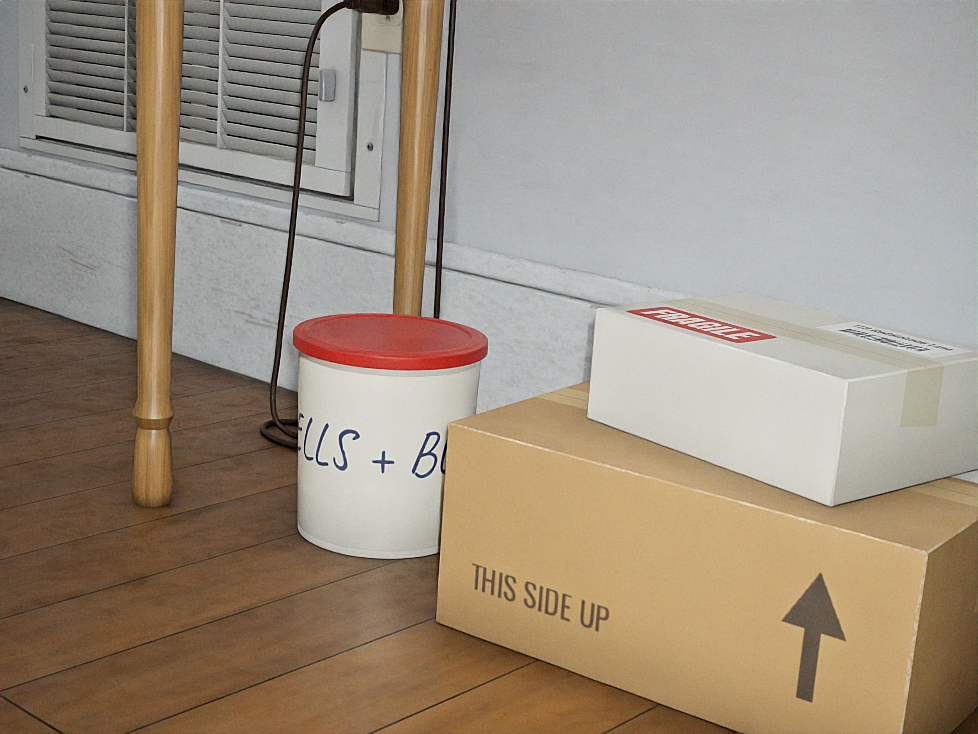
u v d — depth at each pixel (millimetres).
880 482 849
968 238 1029
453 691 874
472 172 1309
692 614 853
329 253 1413
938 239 1043
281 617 958
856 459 829
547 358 1260
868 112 1063
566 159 1241
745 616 833
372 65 1365
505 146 1281
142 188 1080
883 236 1069
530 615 920
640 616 874
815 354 862
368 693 864
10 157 1746
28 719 809
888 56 1048
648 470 867
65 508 1121
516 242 1288
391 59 1353
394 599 998
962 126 1021
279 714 833
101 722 811
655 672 874
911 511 827
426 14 1238
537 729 836
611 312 938
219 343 1536
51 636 909
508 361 1288
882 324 1079
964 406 886
